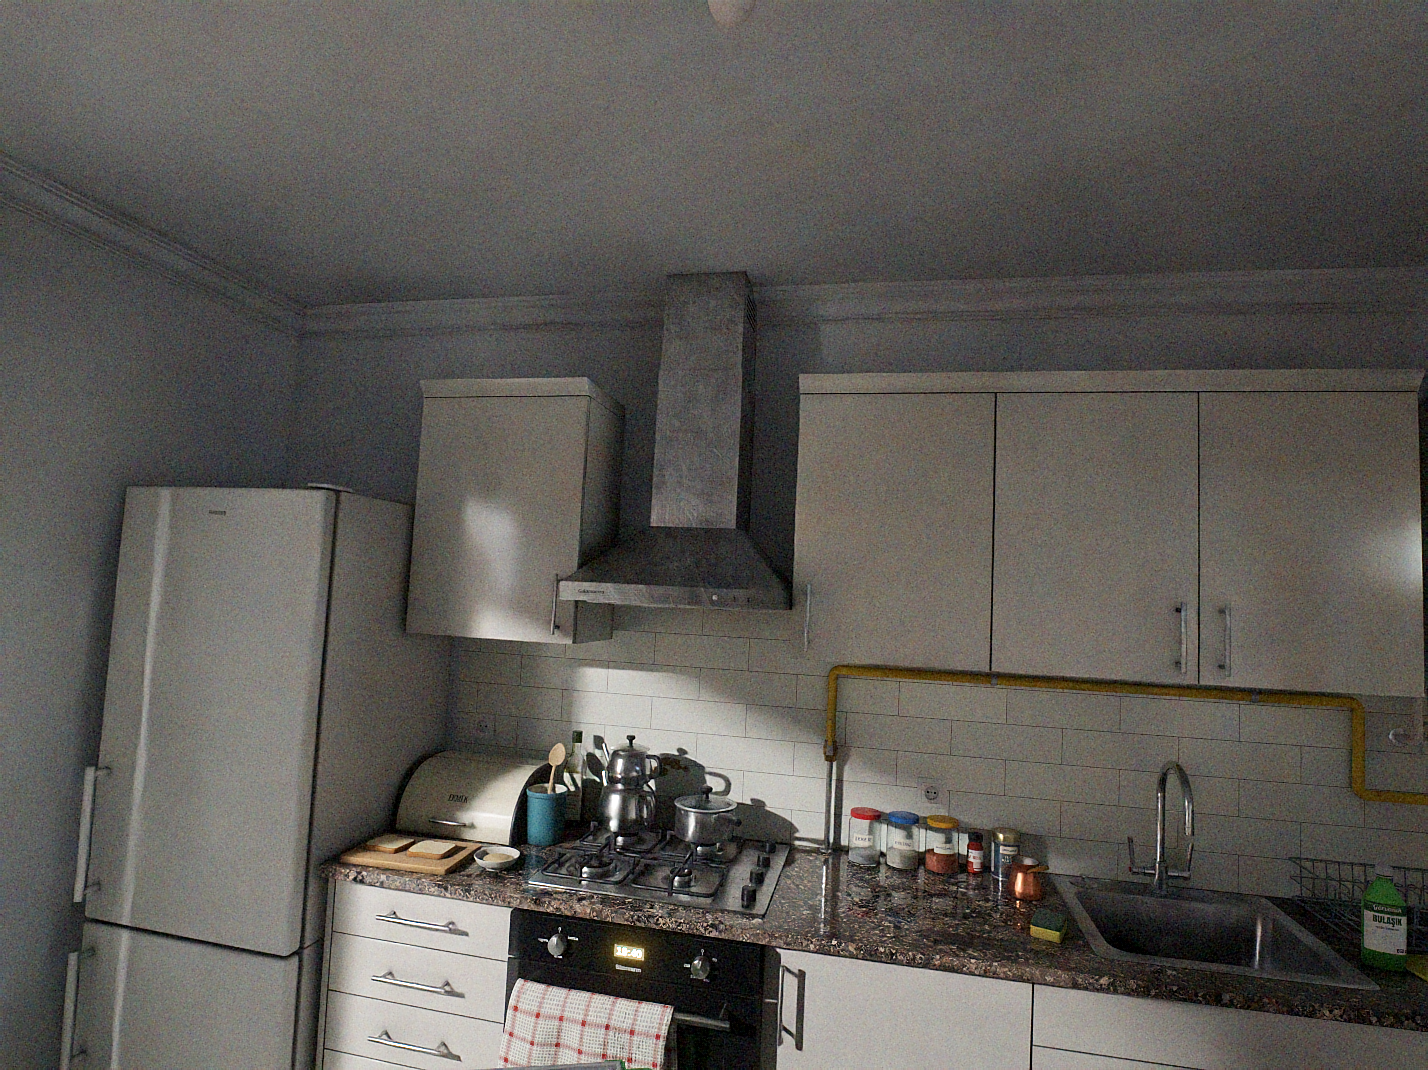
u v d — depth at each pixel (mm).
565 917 1771
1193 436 1834
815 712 2285
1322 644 1737
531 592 2163
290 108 1536
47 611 1965
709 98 1451
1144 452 1854
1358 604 1728
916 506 1959
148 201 1953
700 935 1713
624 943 1727
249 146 1680
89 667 2078
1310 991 1481
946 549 1934
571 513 2158
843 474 2005
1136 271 2091
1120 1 1161
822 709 2281
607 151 1645
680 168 1699
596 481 2260
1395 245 1858
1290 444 1787
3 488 1854
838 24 1244
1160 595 1819
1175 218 1797
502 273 2324
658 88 1428
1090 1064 1544
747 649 2344
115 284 2114
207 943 1899
